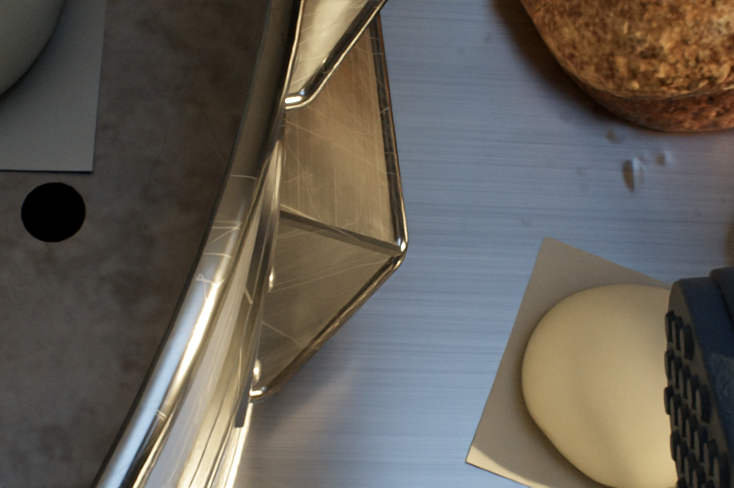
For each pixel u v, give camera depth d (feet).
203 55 1.036
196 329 0.664
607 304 1.437
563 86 1.616
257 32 1.048
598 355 1.408
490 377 1.485
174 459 0.833
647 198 1.578
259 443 1.433
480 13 1.638
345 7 0.997
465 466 1.448
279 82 0.714
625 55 1.492
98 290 0.965
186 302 0.667
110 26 1.036
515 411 1.473
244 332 0.971
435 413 1.465
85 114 1.006
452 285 1.516
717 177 1.598
